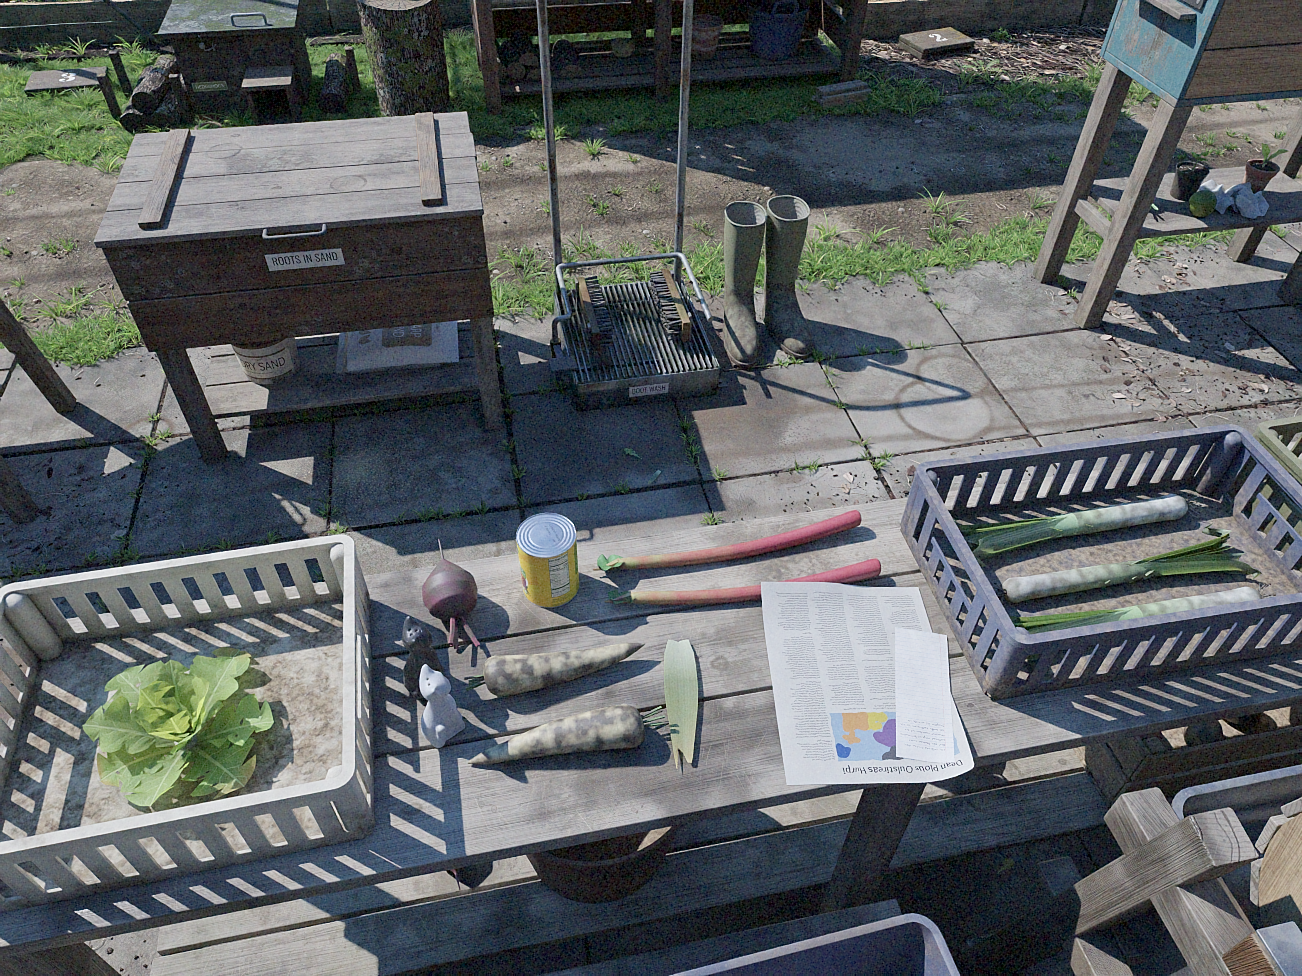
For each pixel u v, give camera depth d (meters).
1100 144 2.716
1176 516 1.318
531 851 1.008
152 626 1.172
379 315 2.165
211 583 1.144
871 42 4.530
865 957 1.010
